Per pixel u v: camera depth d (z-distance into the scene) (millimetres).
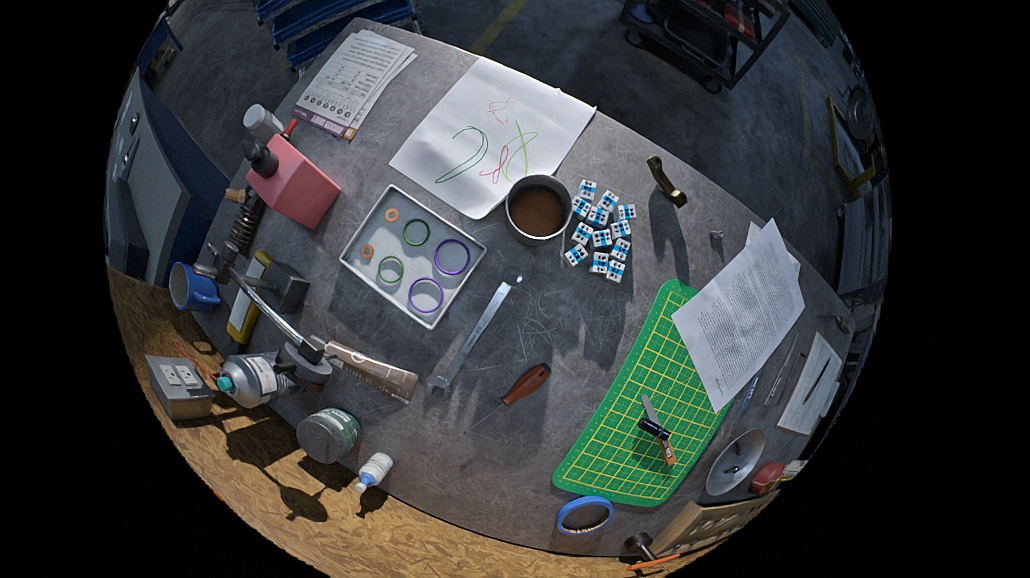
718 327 452
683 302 464
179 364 247
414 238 489
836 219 1429
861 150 1281
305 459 356
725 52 1377
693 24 1528
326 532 210
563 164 519
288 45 1255
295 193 404
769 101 1618
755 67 1686
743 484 360
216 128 1562
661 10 1548
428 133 525
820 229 1413
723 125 1552
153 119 732
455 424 428
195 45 1832
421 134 525
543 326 463
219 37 1803
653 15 1490
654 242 491
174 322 369
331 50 580
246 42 1740
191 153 1019
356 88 549
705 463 393
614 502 386
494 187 502
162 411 142
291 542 132
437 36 1661
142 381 131
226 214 500
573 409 433
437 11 1712
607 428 421
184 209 485
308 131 535
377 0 1163
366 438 418
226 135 1545
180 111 1628
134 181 472
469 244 487
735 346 443
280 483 255
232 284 469
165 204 453
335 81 555
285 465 305
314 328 458
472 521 381
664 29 1506
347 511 289
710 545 260
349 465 402
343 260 476
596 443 415
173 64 1816
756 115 1583
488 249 489
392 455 412
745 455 374
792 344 436
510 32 1665
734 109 1584
